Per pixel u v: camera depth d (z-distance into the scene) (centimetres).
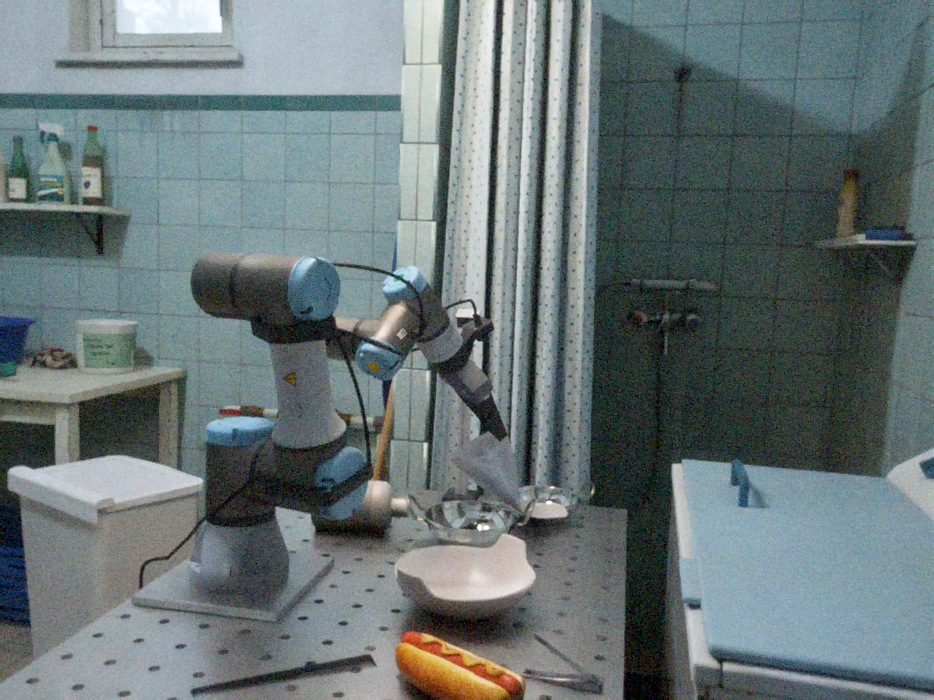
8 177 290.0
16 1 283.1
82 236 285.9
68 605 197.9
